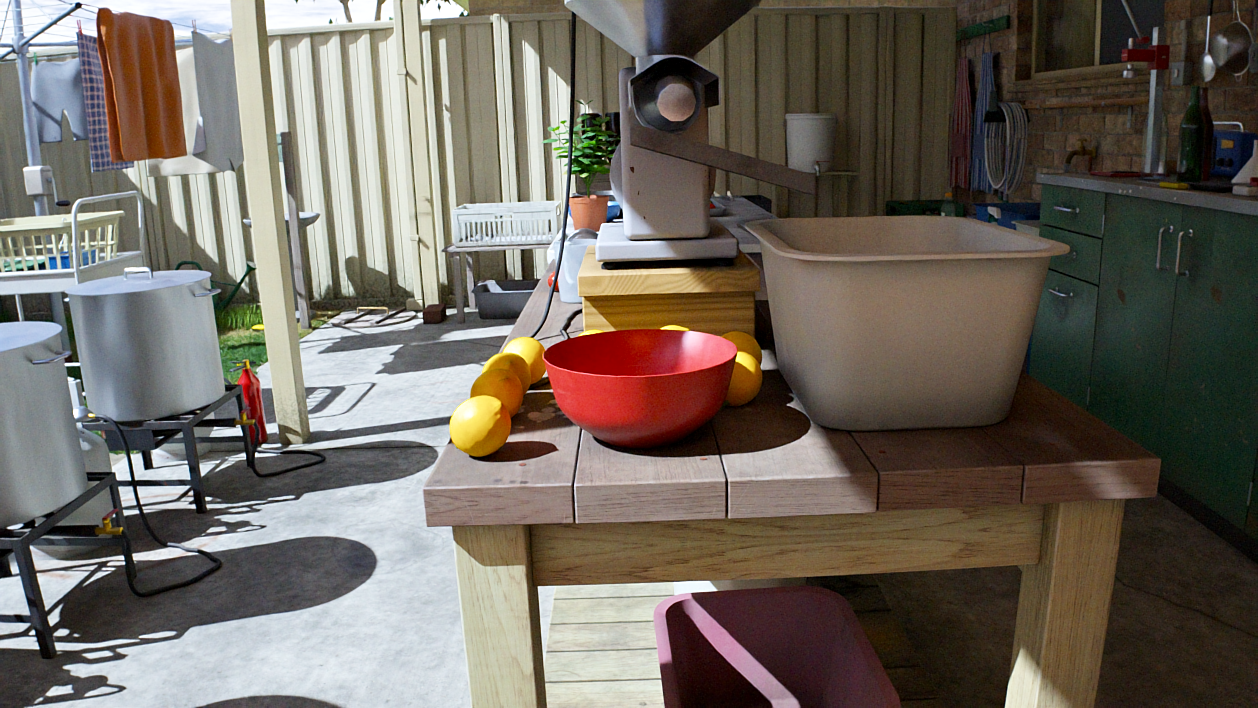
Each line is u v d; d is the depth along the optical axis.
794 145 5.284
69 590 2.147
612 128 5.565
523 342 1.108
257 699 1.719
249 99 2.917
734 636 1.400
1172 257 2.337
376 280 5.769
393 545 2.401
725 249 1.241
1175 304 2.332
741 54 5.461
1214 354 2.165
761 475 0.819
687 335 0.999
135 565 2.288
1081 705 0.905
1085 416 0.945
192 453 2.576
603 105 5.531
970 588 2.078
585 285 1.220
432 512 0.817
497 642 0.871
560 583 0.889
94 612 2.043
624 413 0.843
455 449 0.909
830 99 5.534
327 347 4.735
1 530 1.798
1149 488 0.823
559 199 5.665
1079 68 4.084
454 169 5.603
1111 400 2.695
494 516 0.819
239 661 1.851
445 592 2.145
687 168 1.213
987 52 4.961
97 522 2.354
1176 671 1.696
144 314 2.489
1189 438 2.283
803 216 5.711
